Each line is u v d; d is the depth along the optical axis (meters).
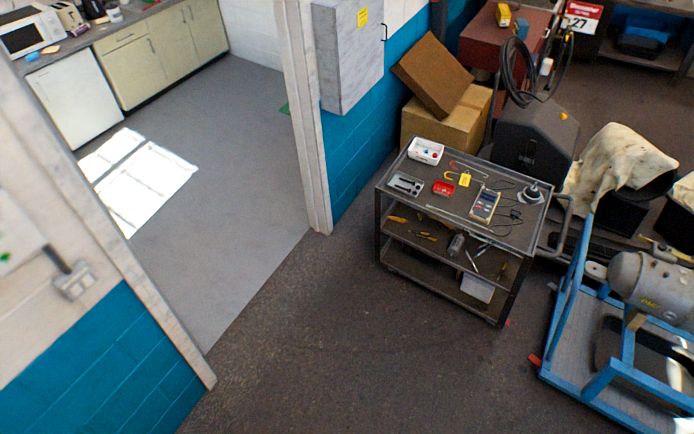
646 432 1.726
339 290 2.447
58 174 1.060
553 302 2.347
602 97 3.880
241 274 2.542
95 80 3.416
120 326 1.417
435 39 3.080
